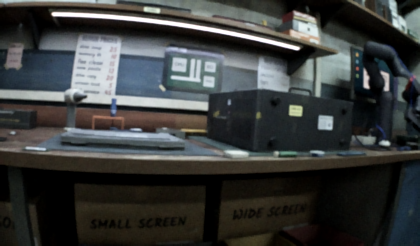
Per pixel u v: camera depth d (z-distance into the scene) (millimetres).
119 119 1187
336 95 1684
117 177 1144
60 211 1062
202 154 686
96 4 888
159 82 1268
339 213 1367
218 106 1057
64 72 1101
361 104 1792
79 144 626
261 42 1312
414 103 1233
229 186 1204
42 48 1049
